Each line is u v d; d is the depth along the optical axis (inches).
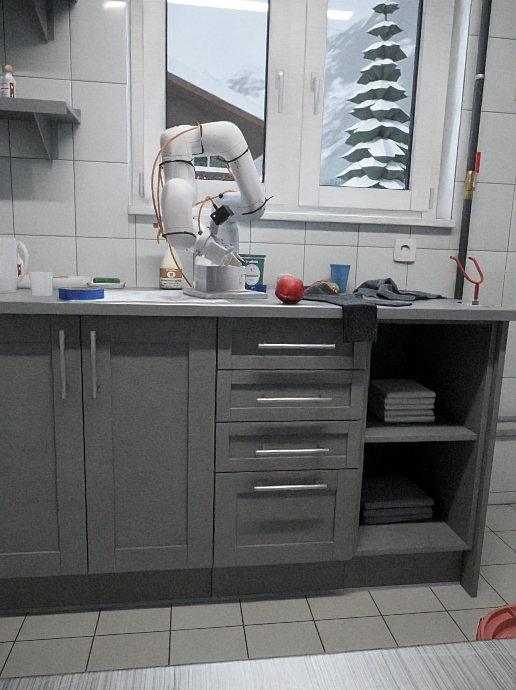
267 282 73.78
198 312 49.52
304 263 74.04
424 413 62.97
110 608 57.96
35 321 49.12
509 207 76.76
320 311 51.17
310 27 72.49
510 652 7.50
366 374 55.57
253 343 52.75
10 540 52.94
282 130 74.47
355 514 58.42
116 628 54.91
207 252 51.36
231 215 52.32
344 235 74.09
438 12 74.51
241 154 50.87
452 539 62.34
